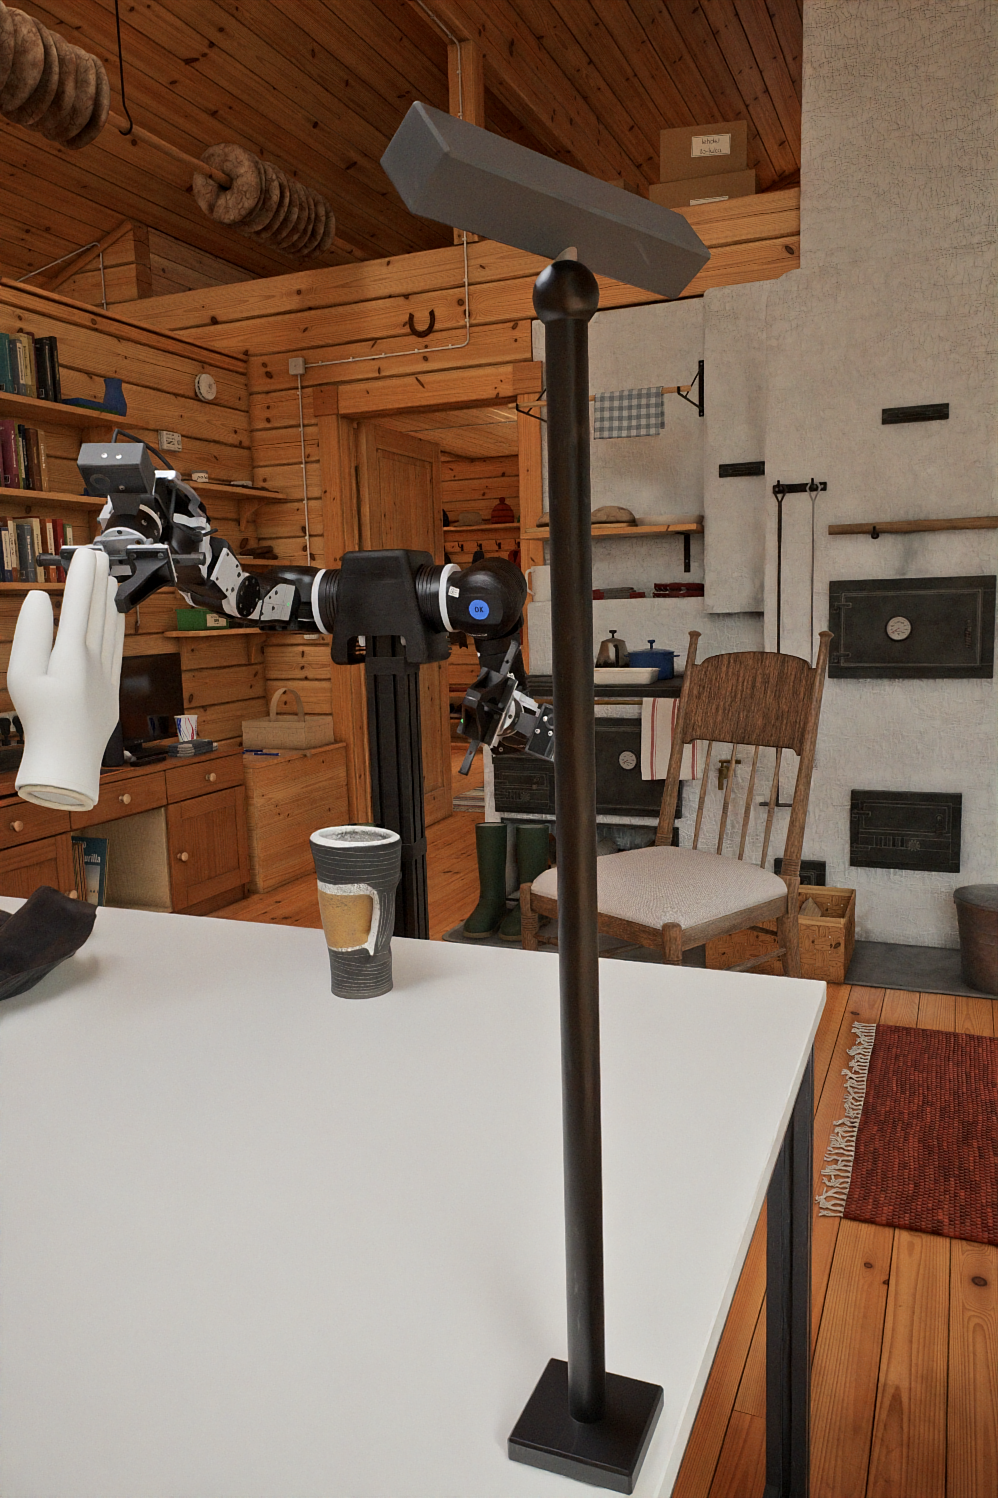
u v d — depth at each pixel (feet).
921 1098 8.180
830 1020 9.771
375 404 15.567
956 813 11.297
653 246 1.534
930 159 11.796
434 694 18.839
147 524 3.860
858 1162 7.290
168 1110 2.857
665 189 14.237
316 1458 1.677
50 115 10.054
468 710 4.202
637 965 3.876
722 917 8.459
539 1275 2.114
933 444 10.987
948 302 10.760
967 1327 5.673
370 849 3.496
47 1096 2.962
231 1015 3.512
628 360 14.143
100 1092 2.977
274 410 16.292
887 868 11.644
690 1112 2.762
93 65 10.136
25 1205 2.419
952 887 11.505
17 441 11.620
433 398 15.207
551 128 17.154
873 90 11.917
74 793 3.297
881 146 11.961
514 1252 2.191
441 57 16.005
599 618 14.342
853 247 12.206
